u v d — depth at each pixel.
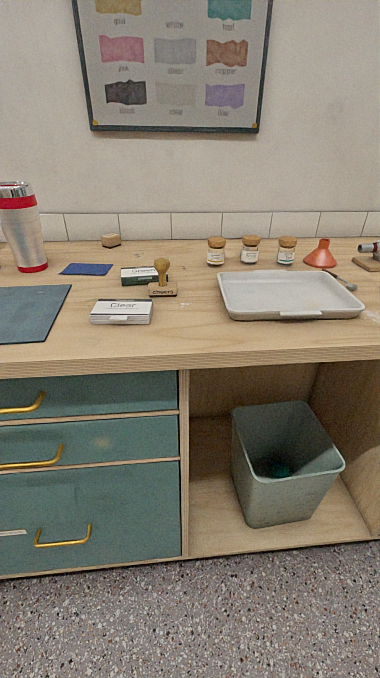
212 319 0.529
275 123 0.787
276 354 0.463
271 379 1.276
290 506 0.912
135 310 0.515
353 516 1.013
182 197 0.864
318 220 0.930
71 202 0.843
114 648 0.830
